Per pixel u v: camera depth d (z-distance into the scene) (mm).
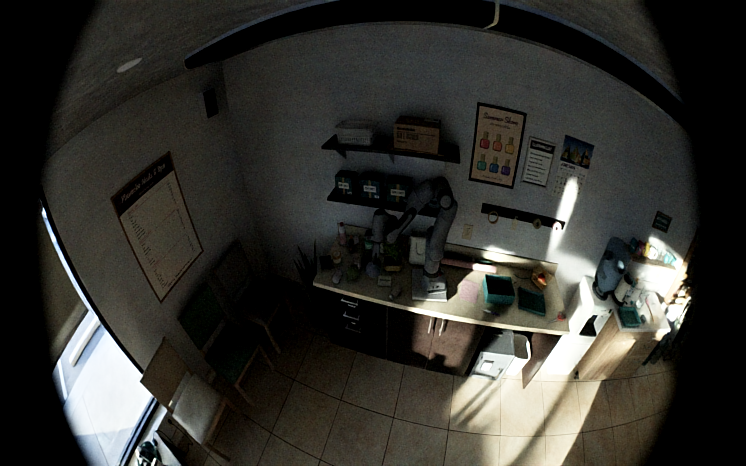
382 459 1661
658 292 1313
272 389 2113
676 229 962
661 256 1142
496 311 1607
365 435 1822
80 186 708
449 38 1277
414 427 1848
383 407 2006
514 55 1176
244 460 1563
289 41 1569
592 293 1482
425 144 1470
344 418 1938
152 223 1381
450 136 1602
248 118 2027
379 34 1396
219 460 1506
